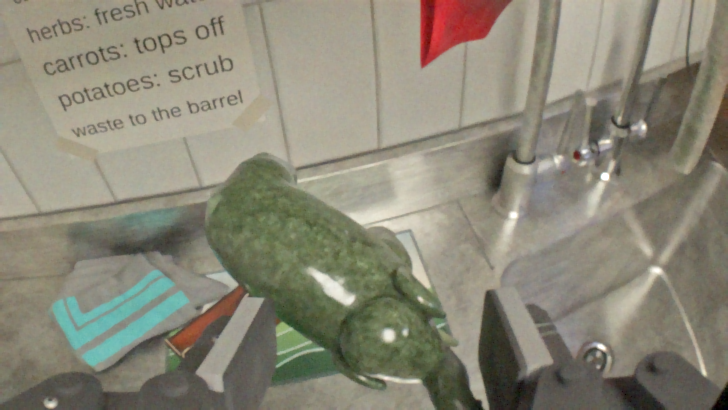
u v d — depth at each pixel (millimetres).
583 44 452
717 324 330
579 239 452
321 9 420
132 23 416
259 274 115
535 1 421
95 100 458
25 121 470
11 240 541
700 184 440
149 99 460
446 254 485
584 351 510
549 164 466
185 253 561
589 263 495
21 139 482
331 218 122
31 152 492
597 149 464
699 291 414
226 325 104
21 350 489
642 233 483
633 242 492
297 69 452
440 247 495
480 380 350
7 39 419
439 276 465
